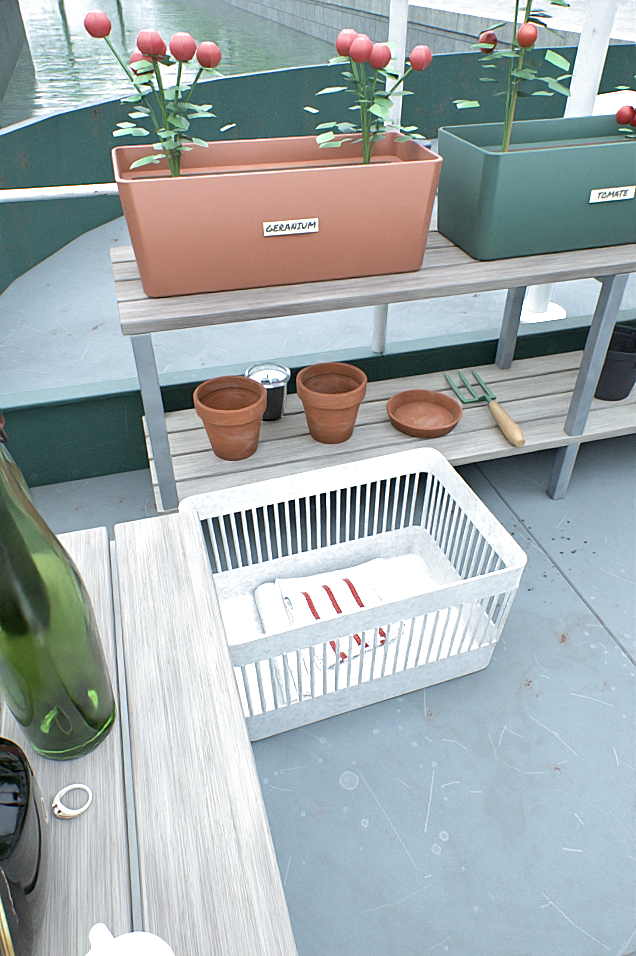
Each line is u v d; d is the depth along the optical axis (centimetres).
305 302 99.1
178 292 99.6
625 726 100.5
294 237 98.8
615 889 83.4
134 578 59.3
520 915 81.1
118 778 45.1
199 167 107.1
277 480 108.2
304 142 109.2
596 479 147.1
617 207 111.8
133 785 44.9
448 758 96.3
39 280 235.6
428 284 104.0
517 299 143.2
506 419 130.7
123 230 277.8
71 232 265.7
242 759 46.1
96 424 140.1
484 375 150.7
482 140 117.7
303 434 132.9
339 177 94.9
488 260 112.7
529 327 158.0
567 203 108.6
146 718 48.6
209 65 91.6
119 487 144.8
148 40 86.4
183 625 55.2
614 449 156.0
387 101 97.3
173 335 202.6
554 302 221.5
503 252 111.1
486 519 102.7
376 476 114.8
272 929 38.3
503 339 149.4
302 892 82.9
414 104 393.1
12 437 136.6
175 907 39.1
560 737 99.0
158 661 52.4
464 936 79.3
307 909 81.4
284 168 108.9
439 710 102.4
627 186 109.8
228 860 41.1
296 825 89.0
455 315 213.9
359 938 79.1
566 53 409.5
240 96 327.9
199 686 50.6
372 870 84.8
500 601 119.5
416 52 94.6
